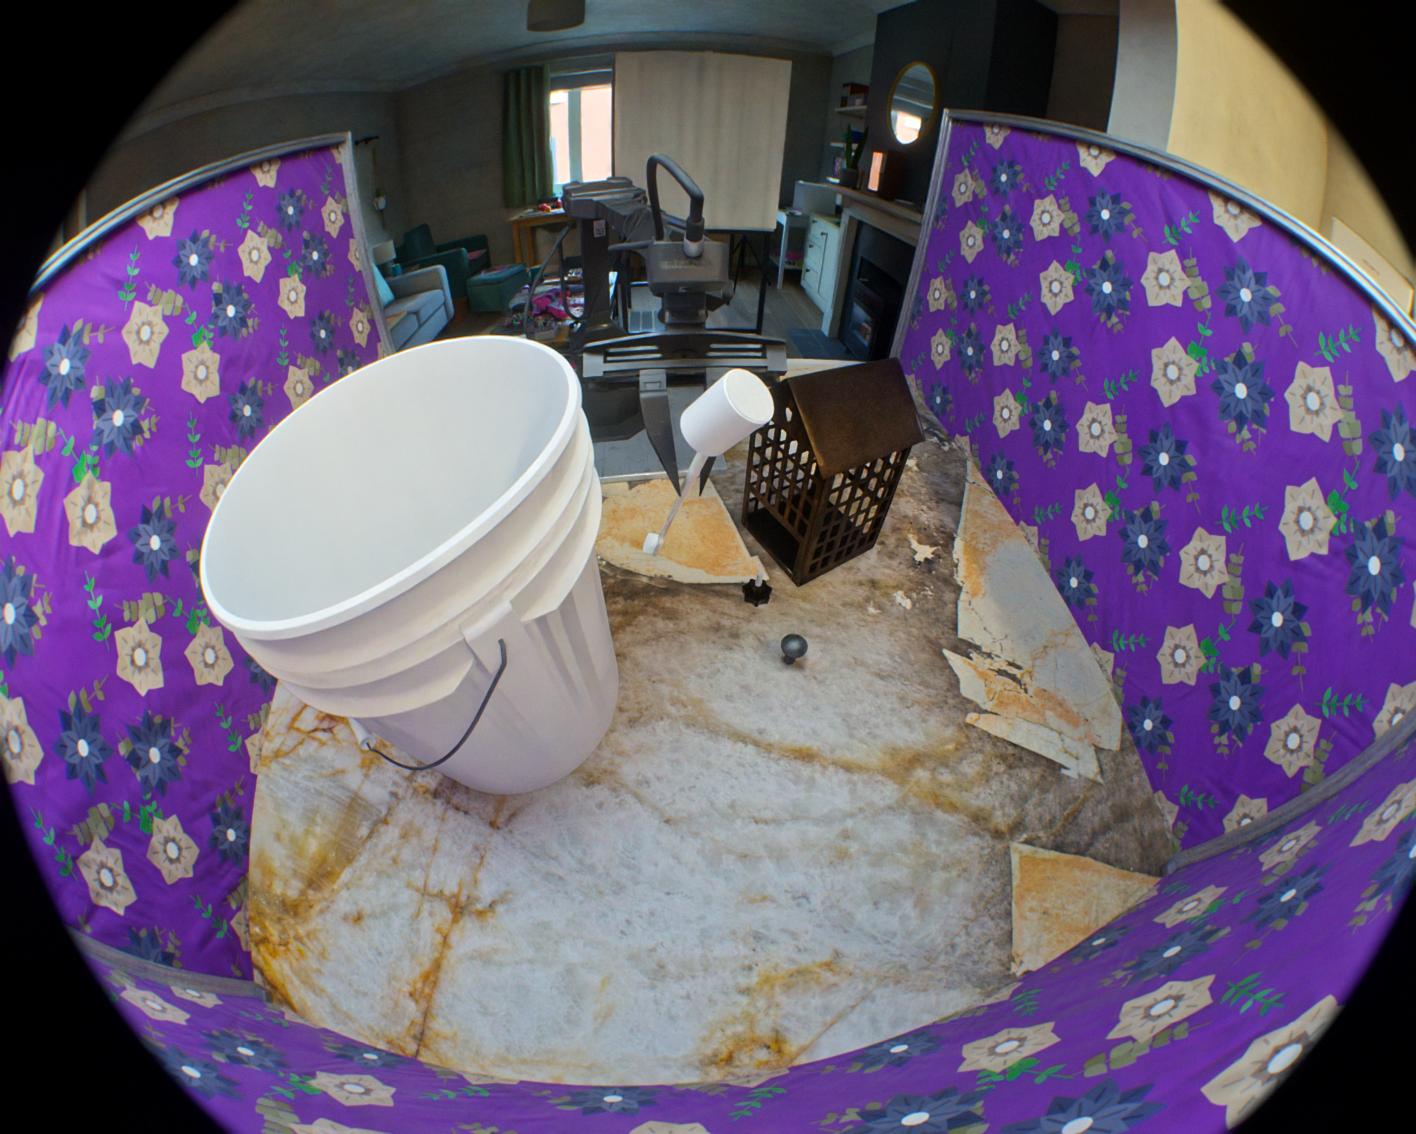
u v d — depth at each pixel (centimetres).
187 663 28.2
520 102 247.3
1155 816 40.8
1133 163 28.4
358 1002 23.5
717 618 59.6
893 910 37.7
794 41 229.1
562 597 27.8
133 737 16.4
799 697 53.2
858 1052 26.9
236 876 25.6
